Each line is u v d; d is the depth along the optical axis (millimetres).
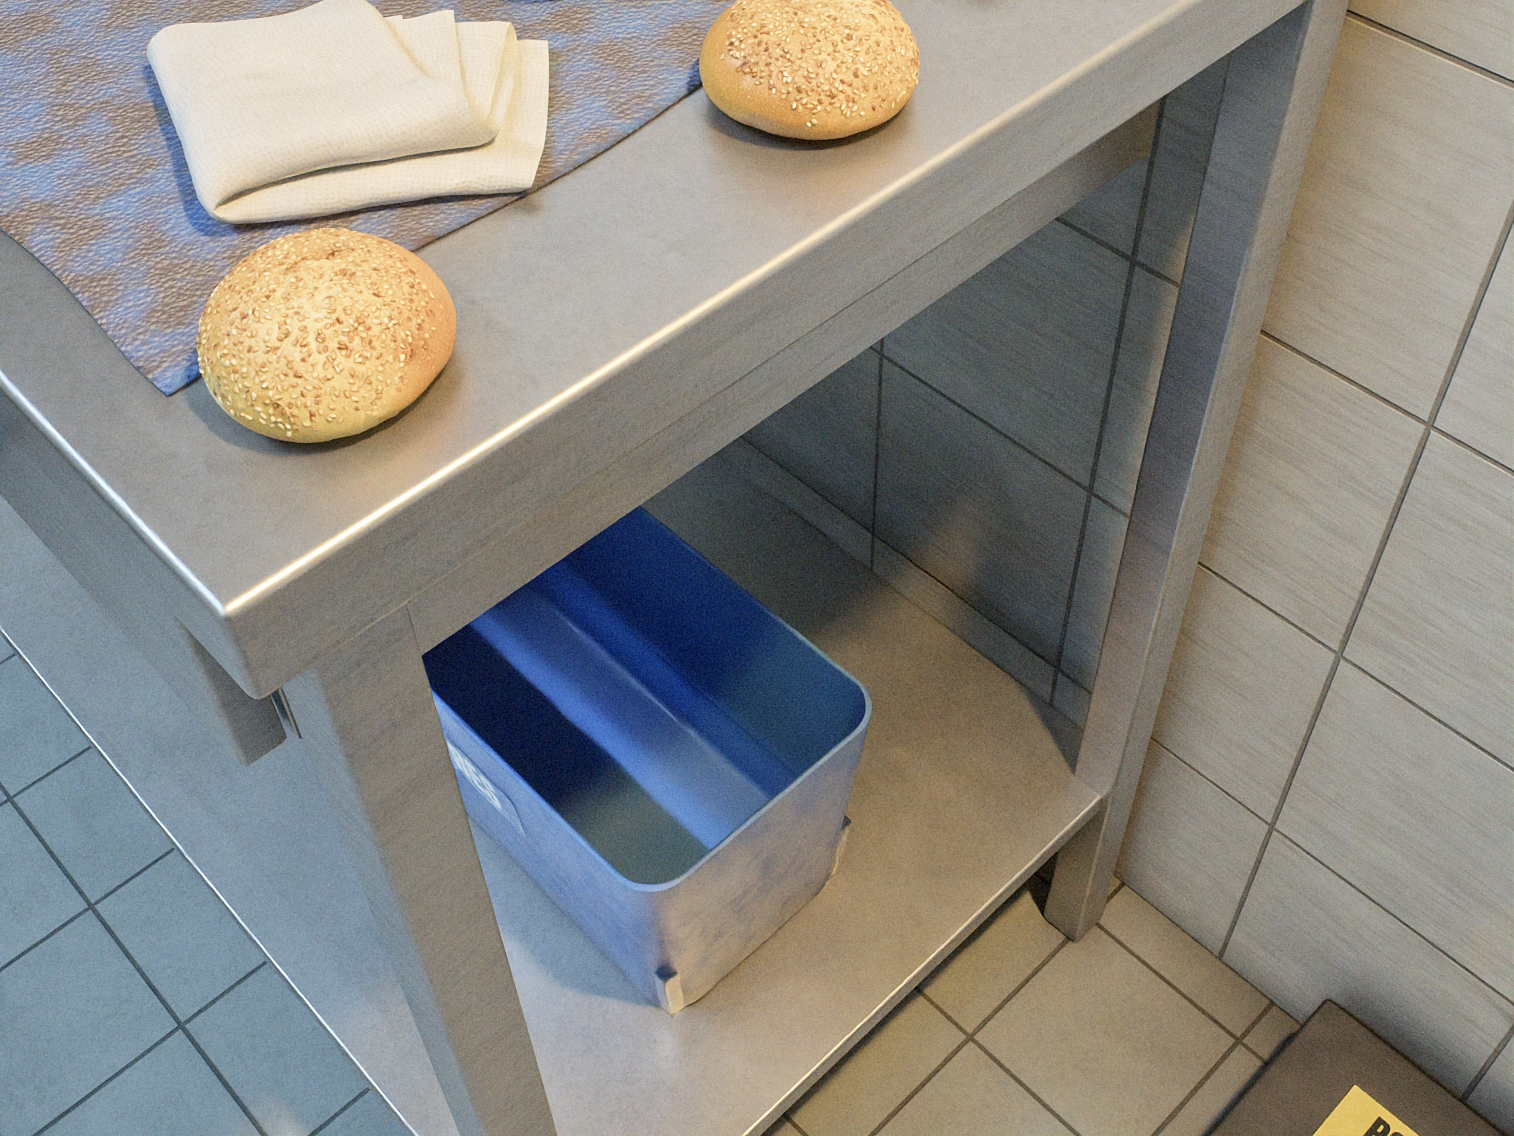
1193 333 875
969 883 1149
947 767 1214
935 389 1205
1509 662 932
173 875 1412
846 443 1337
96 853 1428
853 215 535
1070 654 1259
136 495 457
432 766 554
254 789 1217
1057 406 1111
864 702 1012
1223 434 932
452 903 611
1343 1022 1193
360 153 527
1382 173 822
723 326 515
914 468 1282
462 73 569
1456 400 862
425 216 536
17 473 616
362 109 531
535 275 516
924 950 1116
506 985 677
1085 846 1249
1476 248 805
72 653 1307
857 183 544
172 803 1211
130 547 470
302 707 522
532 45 591
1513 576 897
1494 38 740
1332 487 962
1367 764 1070
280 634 447
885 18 552
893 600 1321
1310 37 731
